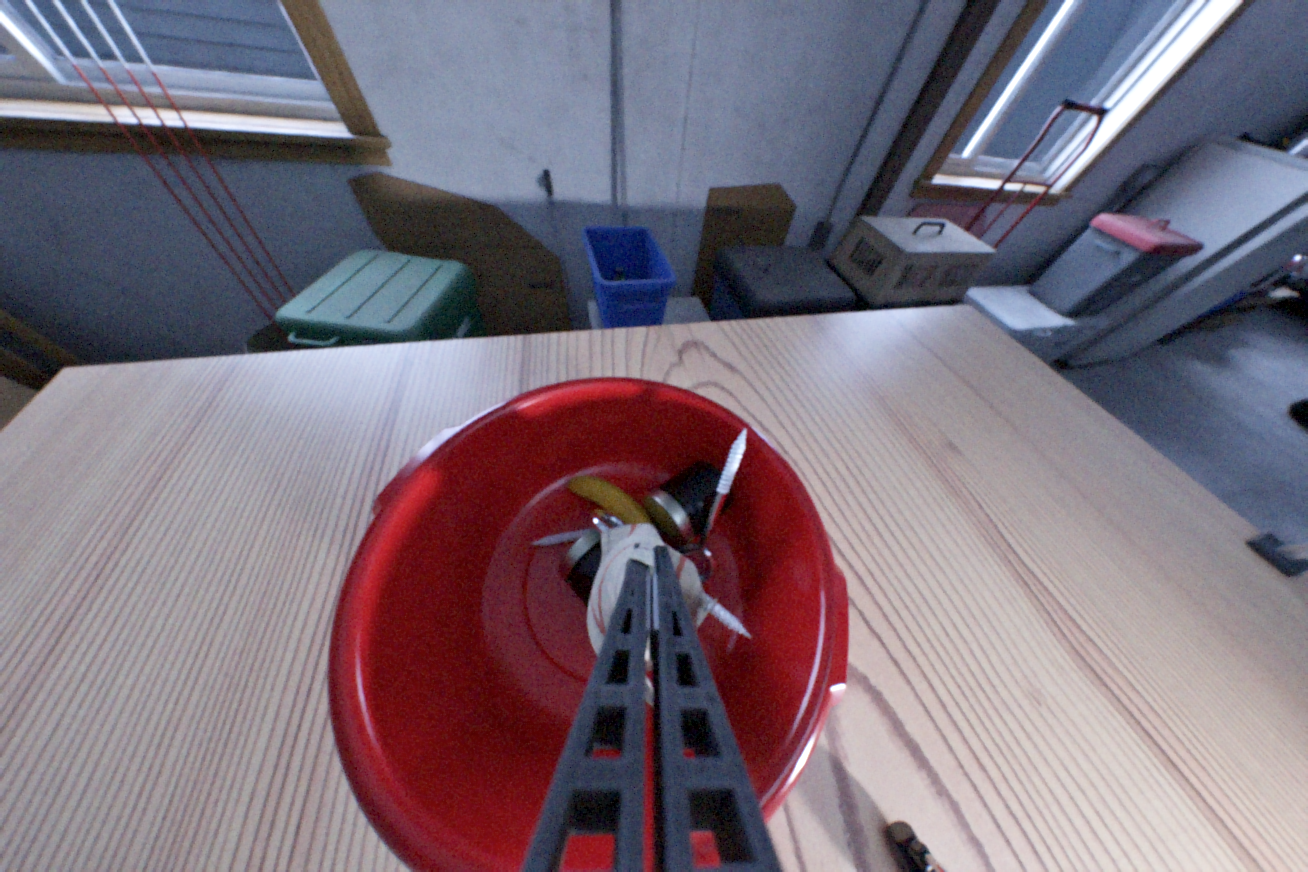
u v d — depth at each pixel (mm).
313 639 295
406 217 1123
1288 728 364
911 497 481
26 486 331
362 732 171
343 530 351
